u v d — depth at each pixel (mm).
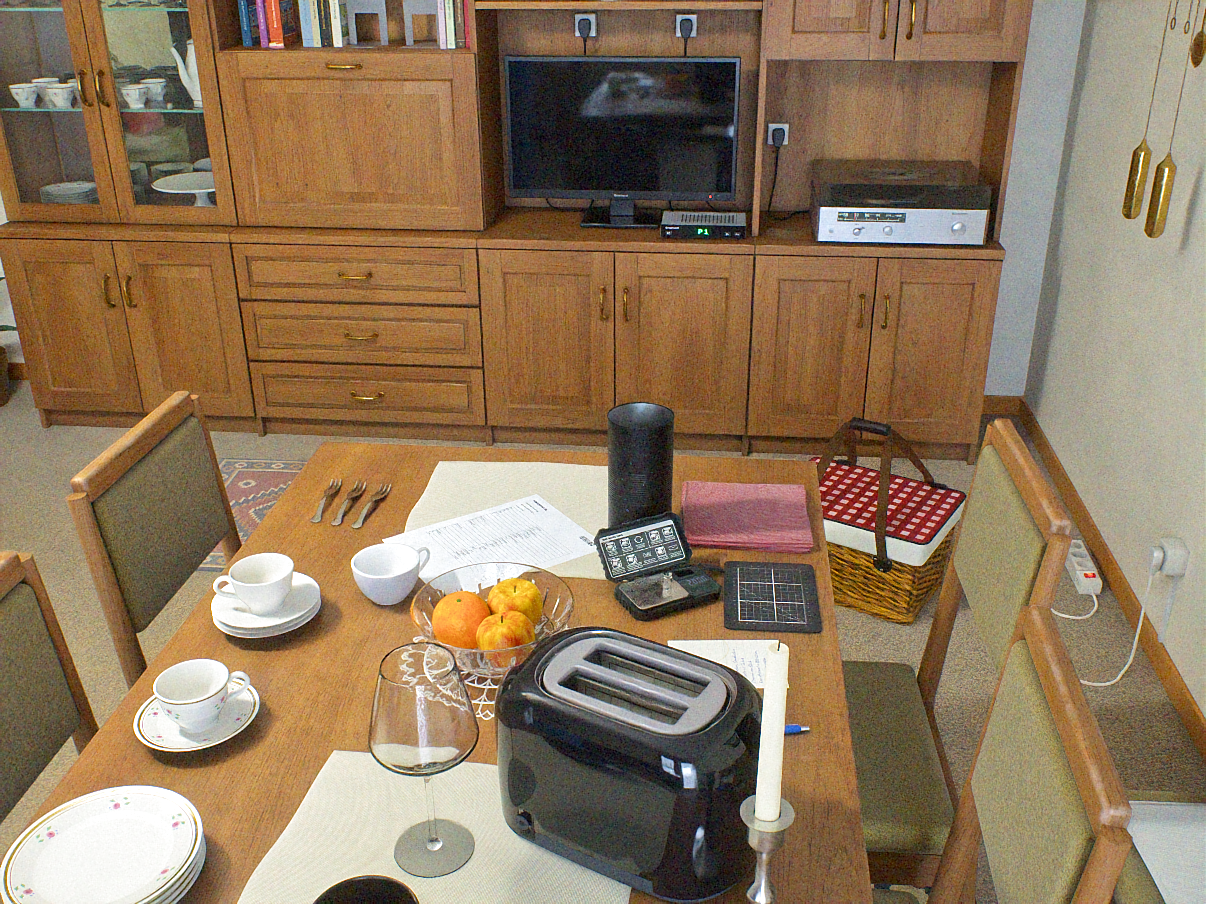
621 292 3660
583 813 1158
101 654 2875
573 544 1802
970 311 3569
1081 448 3456
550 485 1986
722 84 3579
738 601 1648
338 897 1099
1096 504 3298
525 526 1855
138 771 1338
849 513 2952
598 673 1191
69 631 2968
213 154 3695
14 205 3841
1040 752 1160
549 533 1834
